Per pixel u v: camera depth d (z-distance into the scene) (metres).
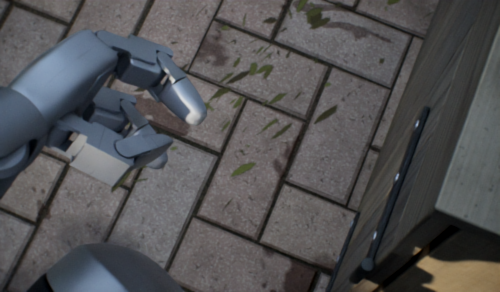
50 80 0.520
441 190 0.428
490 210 0.424
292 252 1.282
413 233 0.517
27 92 0.511
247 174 1.320
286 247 1.284
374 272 0.672
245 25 1.402
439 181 0.442
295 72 1.377
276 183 1.317
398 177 0.697
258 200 1.307
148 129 0.620
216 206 1.302
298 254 1.281
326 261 1.279
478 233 0.432
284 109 1.358
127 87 1.361
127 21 1.398
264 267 1.274
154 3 1.411
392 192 0.696
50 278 0.568
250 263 1.276
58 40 1.386
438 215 0.432
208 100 1.355
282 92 1.365
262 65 1.379
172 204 1.302
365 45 1.395
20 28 1.390
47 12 1.400
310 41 1.394
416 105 0.892
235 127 1.347
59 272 0.570
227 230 1.294
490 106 0.442
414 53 1.392
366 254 0.759
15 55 1.374
